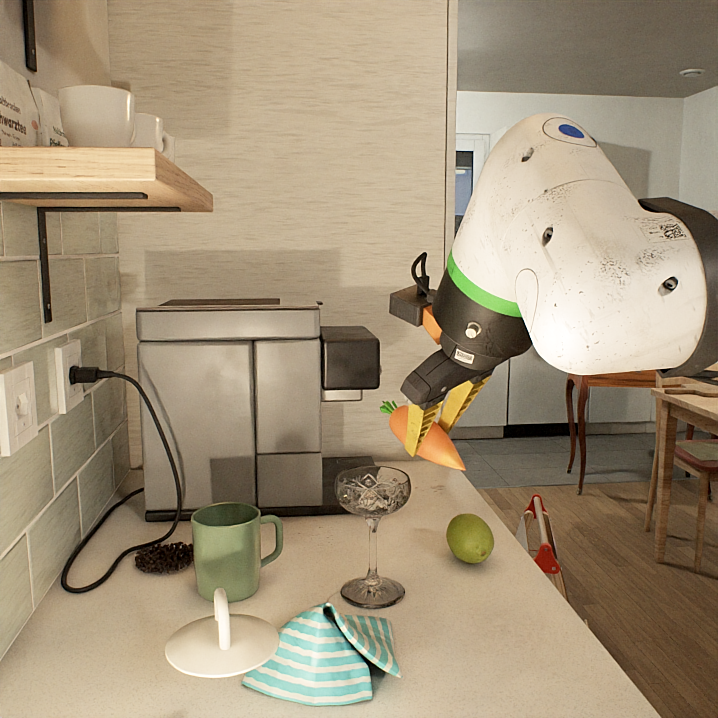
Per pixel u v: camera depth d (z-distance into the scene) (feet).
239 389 3.414
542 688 2.142
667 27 11.676
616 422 16.379
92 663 2.273
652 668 7.176
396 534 3.322
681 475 13.361
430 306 2.265
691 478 13.160
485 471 13.671
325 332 3.696
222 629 1.939
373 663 2.279
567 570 9.422
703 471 9.126
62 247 3.043
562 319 1.387
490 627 2.496
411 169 4.248
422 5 4.109
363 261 4.301
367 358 3.459
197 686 2.156
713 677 7.005
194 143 4.089
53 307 2.899
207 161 4.112
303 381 3.442
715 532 10.653
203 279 4.213
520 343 2.002
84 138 1.865
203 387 3.393
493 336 1.962
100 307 3.657
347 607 2.641
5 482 2.359
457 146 16.762
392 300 2.318
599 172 1.574
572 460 13.415
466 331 1.946
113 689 2.137
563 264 1.407
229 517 2.870
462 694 2.116
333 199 4.225
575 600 8.608
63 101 1.855
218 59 4.033
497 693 2.119
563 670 2.234
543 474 13.474
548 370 15.821
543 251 1.470
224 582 2.646
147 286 4.184
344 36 4.089
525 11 10.952
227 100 4.073
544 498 12.173
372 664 2.274
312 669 2.082
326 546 3.189
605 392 16.024
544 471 13.656
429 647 2.371
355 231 4.268
